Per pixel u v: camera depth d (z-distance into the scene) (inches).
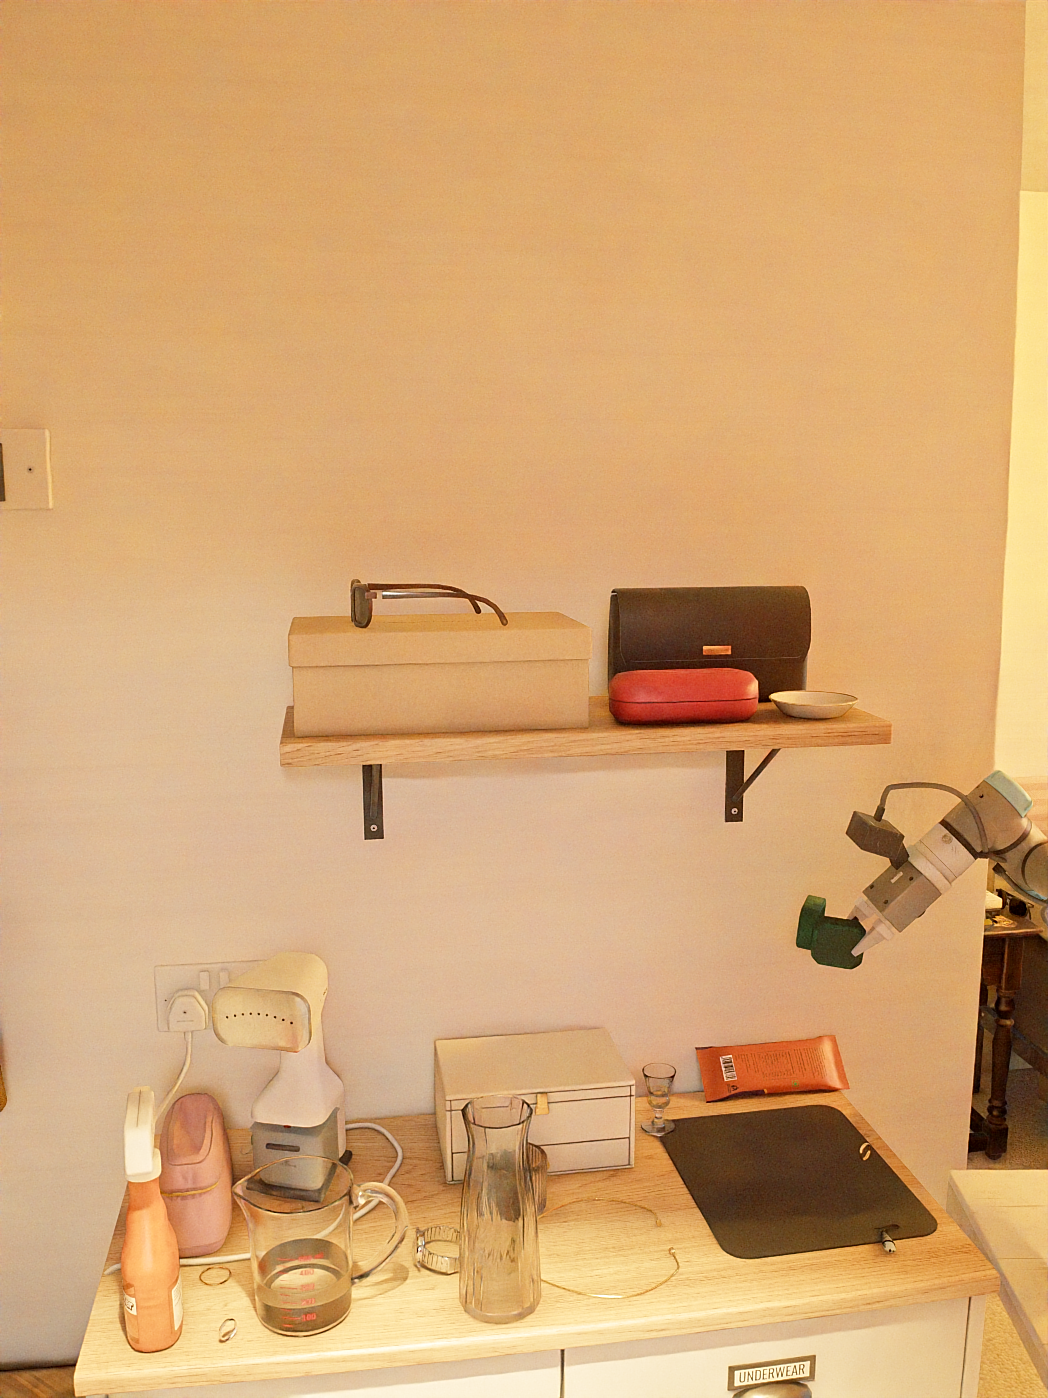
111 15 52.08
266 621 57.34
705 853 62.71
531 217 56.34
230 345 55.12
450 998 61.76
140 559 55.98
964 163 59.18
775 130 57.47
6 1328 60.80
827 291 59.11
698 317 58.31
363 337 56.00
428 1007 61.65
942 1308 48.31
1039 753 132.71
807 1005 65.04
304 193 54.58
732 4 56.21
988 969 115.08
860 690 62.66
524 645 50.93
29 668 55.94
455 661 50.57
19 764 56.55
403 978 61.19
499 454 57.84
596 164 56.42
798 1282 47.80
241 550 56.65
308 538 57.05
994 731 64.26
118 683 56.70
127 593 56.13
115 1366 42.96
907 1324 48.16
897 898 56.94
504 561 58.69
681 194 57.26
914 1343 48.37
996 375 61.17
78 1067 59.26
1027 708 131.61
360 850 59.80
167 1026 58.70
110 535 55.60
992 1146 118.02
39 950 58.06
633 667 56.55
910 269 59.59
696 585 60.39
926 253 59.59
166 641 56.75
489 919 61.42
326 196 54.75
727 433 59.43
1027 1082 134.62
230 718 57.79
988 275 60.27
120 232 53.60
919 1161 67.77
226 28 52.92
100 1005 58.95
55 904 57.84
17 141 52.30
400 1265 49.13
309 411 56.14
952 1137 67.87
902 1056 66.49
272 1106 53.60
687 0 55.86
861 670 62.50
